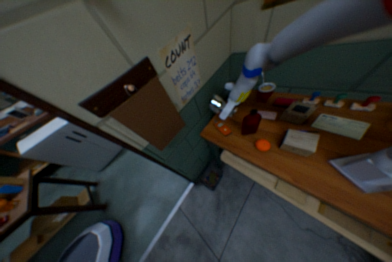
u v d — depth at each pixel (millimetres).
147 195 1601
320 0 514
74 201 1639
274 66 366
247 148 679
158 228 1349
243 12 661
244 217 1166
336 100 650
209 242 1153
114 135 456
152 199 1548
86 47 324
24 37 268
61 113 331
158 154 687
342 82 646
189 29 506
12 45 263
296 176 547
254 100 869
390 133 552
